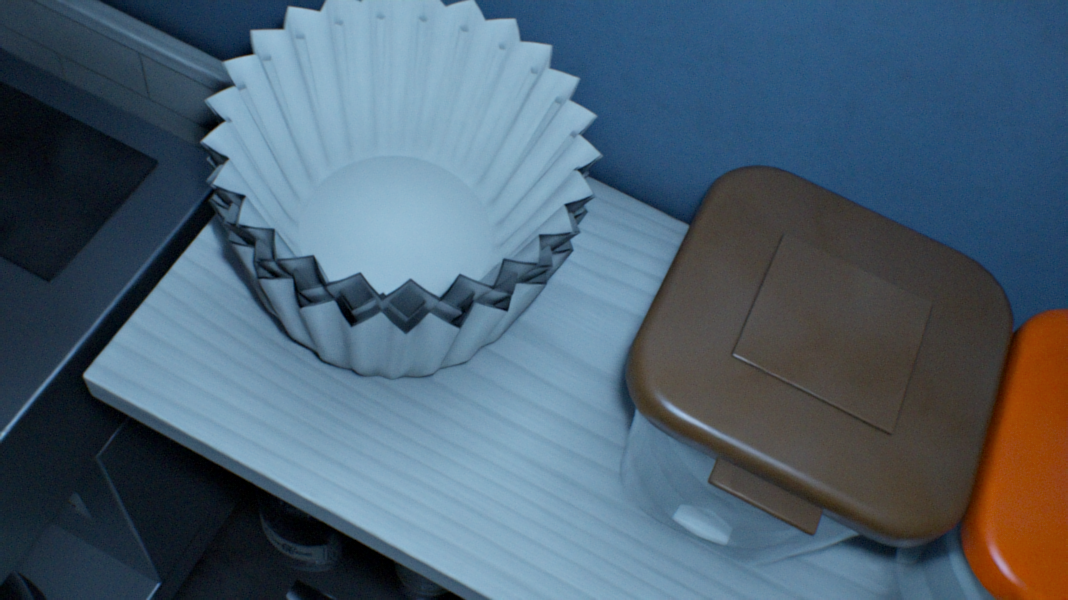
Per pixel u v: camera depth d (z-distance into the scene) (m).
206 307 0.507
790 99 0.482
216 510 0.966
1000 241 0.489
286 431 0.481
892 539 0.357
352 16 0.451
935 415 0.375
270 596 0.997
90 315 0.584
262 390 0.490
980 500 0.364
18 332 0.573
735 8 0.457
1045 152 0.441
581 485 0.487
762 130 0.504
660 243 0.564
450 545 0.464
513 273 0.402
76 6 0.664
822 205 0.418
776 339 0.381
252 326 0.506
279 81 0.447
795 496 0.363
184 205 0.628
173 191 0.632
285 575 1.009
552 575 0.464
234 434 0.477
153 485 0.780
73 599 0.900
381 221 0.479
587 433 0.501
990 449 0.376
